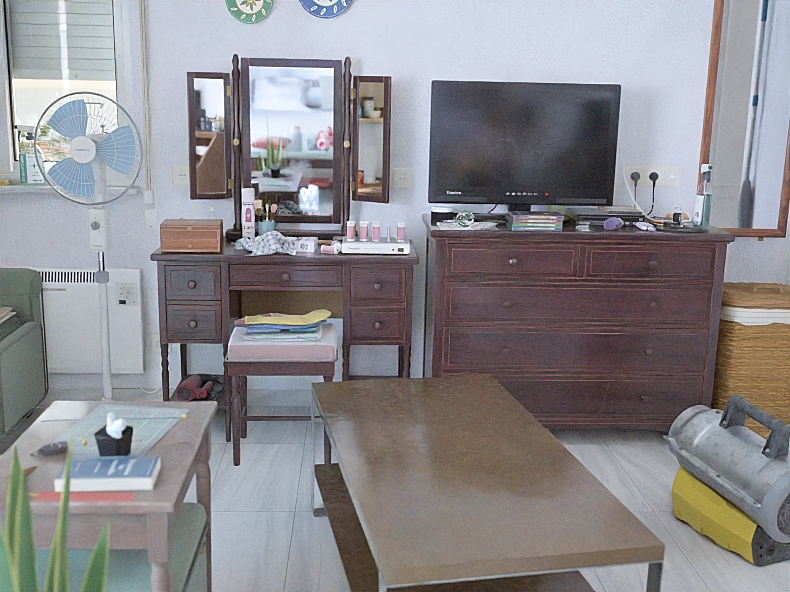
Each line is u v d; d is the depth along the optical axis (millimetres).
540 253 3475
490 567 1864
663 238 3470
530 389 3591
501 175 3635
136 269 3848
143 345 3918
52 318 3852
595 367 3590
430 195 3641
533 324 3541
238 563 2706
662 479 3367
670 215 3804
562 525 2018
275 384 4040
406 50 3755
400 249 3502
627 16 3766
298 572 2664
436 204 3899
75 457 1866
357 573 2348
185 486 2000
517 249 3473
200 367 4008
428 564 1839
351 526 2599
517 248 3472
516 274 3494
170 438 2043
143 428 2092
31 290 3664
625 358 3581
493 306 3511
